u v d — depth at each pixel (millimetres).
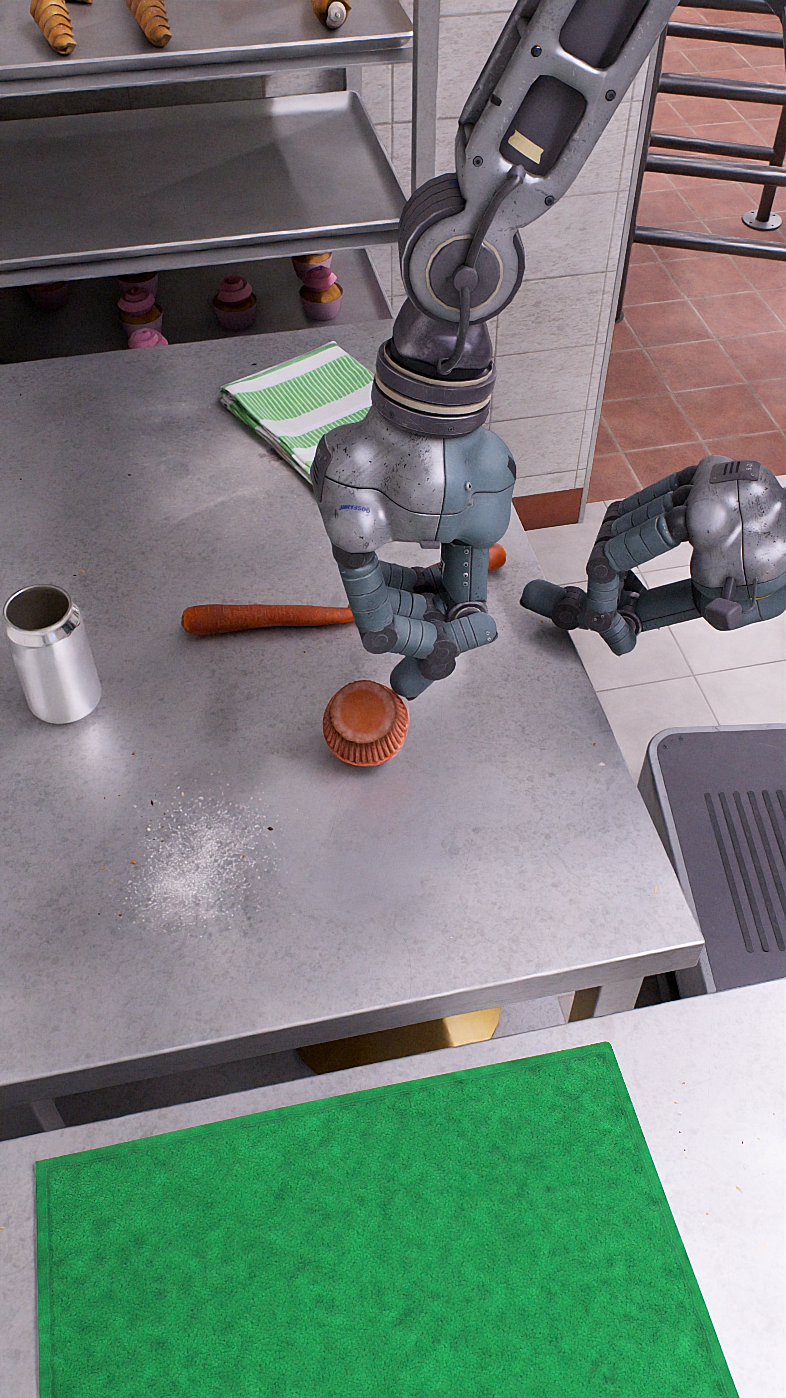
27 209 1583
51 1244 786
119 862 986
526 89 682
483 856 992
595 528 2626
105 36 1405
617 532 1072
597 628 1097
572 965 926
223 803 1026
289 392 1394
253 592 1196
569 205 2068
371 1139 833
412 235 739
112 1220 796
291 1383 734
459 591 945
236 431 1370
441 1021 1297
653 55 1905
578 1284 772
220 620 1140
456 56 1841
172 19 1440
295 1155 825
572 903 962
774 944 1635
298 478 1314
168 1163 821
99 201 1598
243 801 1027
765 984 916
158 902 961
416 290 756
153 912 955
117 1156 824
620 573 1102
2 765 1052
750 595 1013
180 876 978
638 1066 873
